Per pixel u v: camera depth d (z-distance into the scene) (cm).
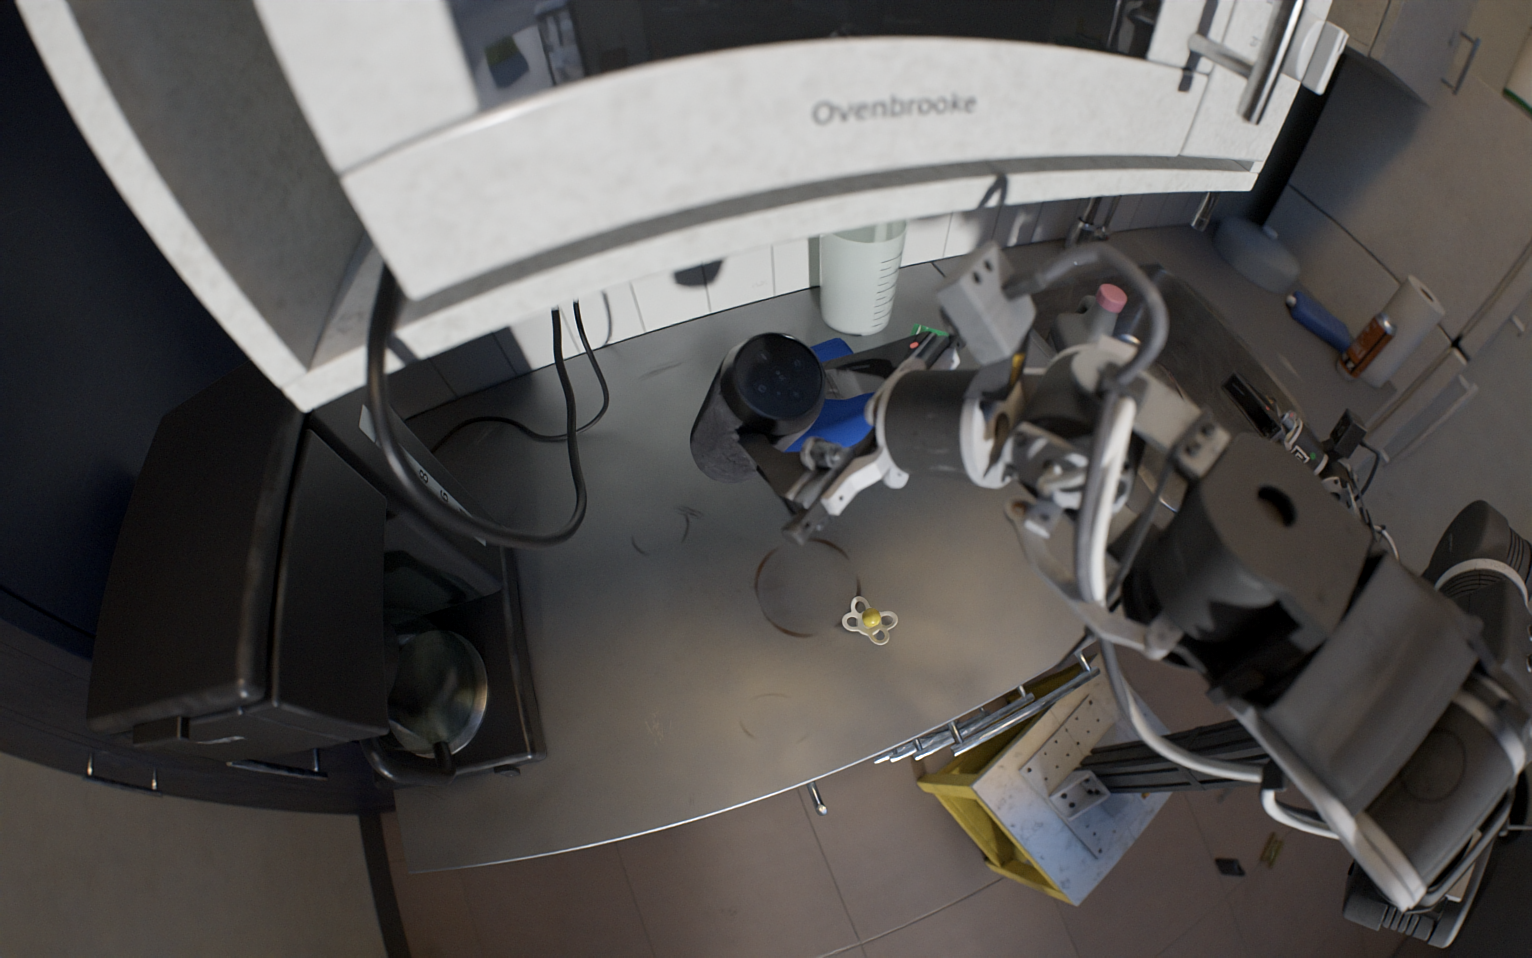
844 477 25.5
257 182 11.8
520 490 59.4
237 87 9.8
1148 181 21.2
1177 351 84.1
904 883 100.6
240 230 11.0
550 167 12.3
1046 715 80.1
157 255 26.1
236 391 23.9
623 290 65.8
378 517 29.7
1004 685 45.0
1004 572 51.3
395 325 15.5
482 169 11.5
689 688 46.6
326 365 14.8
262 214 12.2
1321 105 67.7
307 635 19.3
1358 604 9.7
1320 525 11.5
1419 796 6.5
